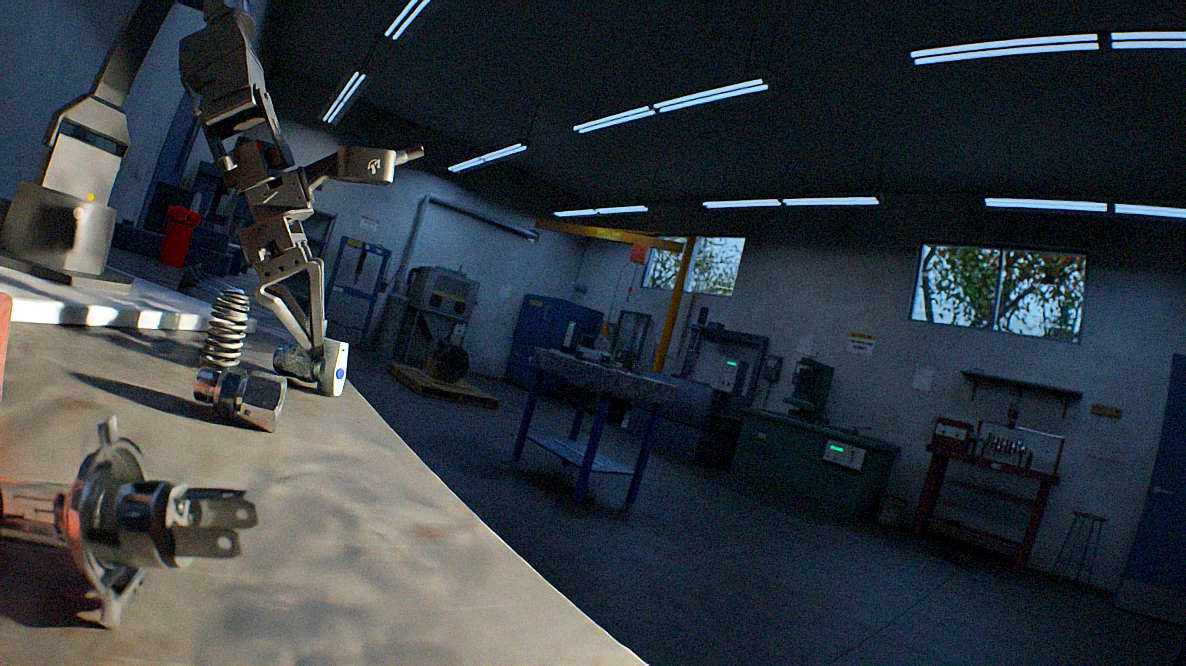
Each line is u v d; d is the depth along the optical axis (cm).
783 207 583.1
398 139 795.4
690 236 780.7
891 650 182.0
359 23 501.3
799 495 495.4
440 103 701.2
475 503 270.2
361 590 14.5
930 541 413.2
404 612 14.1
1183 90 193.5
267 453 22.9
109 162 41.6
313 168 38.0
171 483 9.9
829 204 531.4
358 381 514.9
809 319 629.0
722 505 410.7
